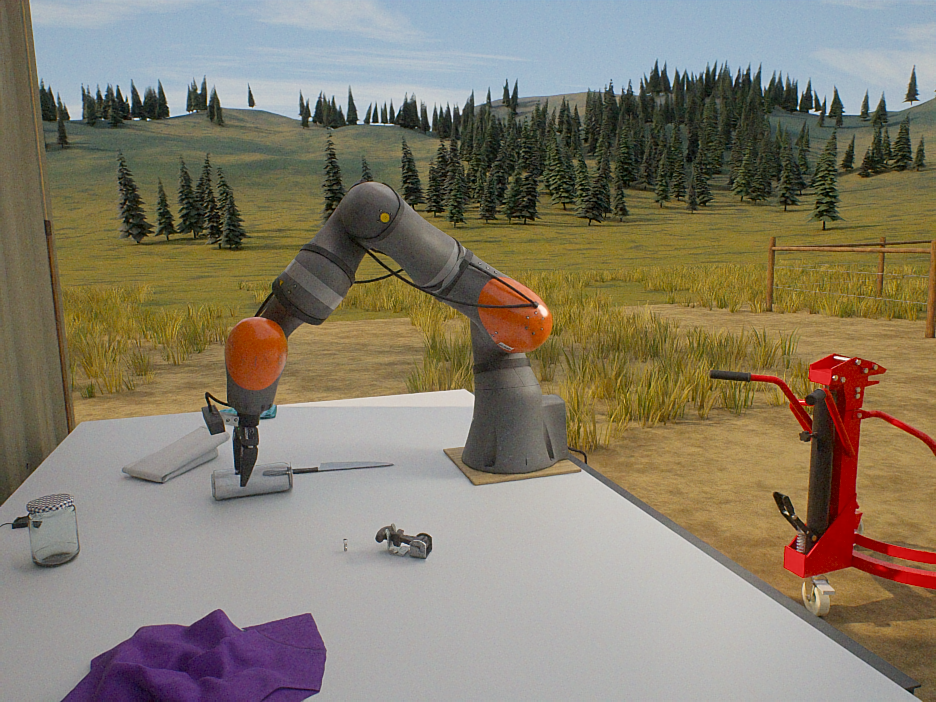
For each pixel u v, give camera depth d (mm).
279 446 1903
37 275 2220
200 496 1536
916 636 2366
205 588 1125
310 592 1107
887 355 7786
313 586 1126
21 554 1261
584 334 9402
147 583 1145
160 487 1597
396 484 1591
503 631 988
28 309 2110
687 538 1289
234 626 1001
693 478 3942
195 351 8905
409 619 1023
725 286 17391
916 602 2583
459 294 1551
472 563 1197
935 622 2449
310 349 8914
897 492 3679
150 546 1285
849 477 2476
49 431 2225
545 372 6602
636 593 1087
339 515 1416
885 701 827
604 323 10151
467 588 1111
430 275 1522
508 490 1541
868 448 4438
